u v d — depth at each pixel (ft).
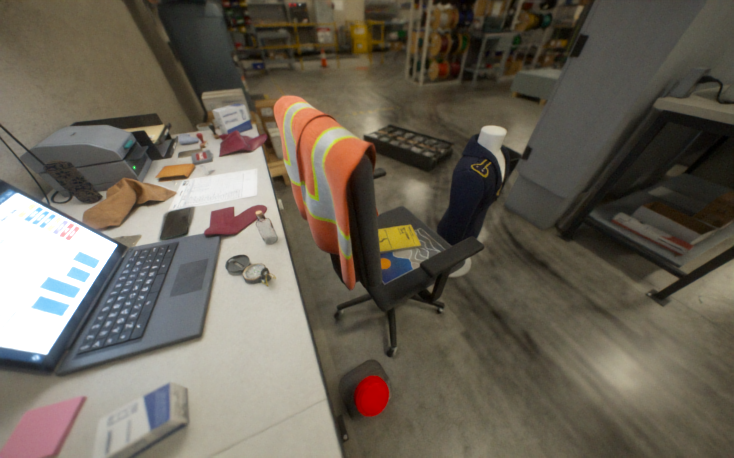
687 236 4.291
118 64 5.207
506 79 19.080
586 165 4.545
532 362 3.634
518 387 3.392
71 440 1.141
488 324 4.081
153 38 7.982
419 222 3.647
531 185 5.710
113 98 4.613
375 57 29.220
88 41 4.413
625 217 4.809
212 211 2.439
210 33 7.805
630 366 3.587
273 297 1.713
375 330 4.012
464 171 3.136
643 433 3.016
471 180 3.097
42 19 3.494
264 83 18.450
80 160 2.487
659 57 3.369
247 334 1.515
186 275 1.794
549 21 17.065
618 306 4.321
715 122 3.298
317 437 1.145
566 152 4.788
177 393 1.199
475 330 4.005
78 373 1.354
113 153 2.559
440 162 8.388
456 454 2.879
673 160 6.374
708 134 6.167
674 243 4.272
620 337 3.908
